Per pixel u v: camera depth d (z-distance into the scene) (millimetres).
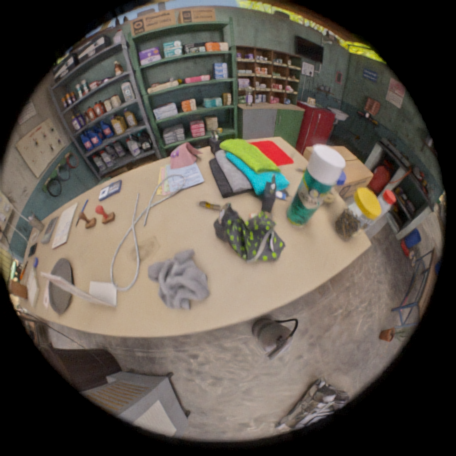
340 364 472
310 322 797
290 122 1503
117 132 1145
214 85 1268
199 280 236
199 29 585
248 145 420
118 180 459
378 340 432
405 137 610
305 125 1540
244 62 1044
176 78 1082
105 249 312
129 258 297
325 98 1506
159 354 732
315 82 1269
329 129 1493
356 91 1066
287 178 407
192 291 222
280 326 560
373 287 792
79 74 475
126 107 1148
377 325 543
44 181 561
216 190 395
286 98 1523
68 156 830
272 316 883
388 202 230
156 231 335
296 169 430
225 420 314
